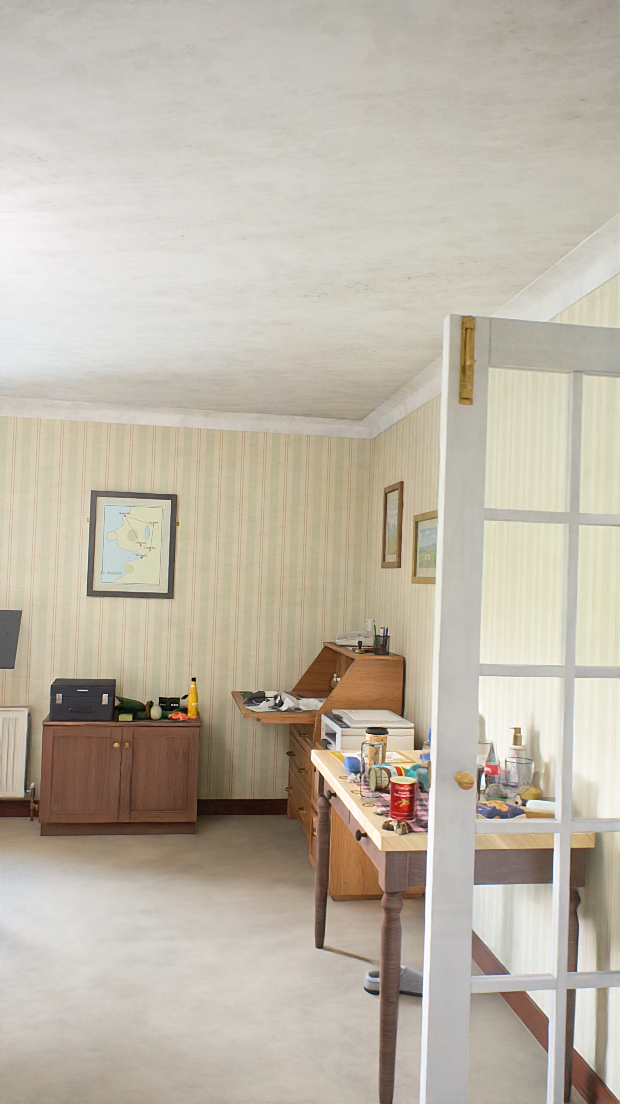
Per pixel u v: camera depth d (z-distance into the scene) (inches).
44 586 199.78
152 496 203.35
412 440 177.11
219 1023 109.43
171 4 59.08
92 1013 110.81
